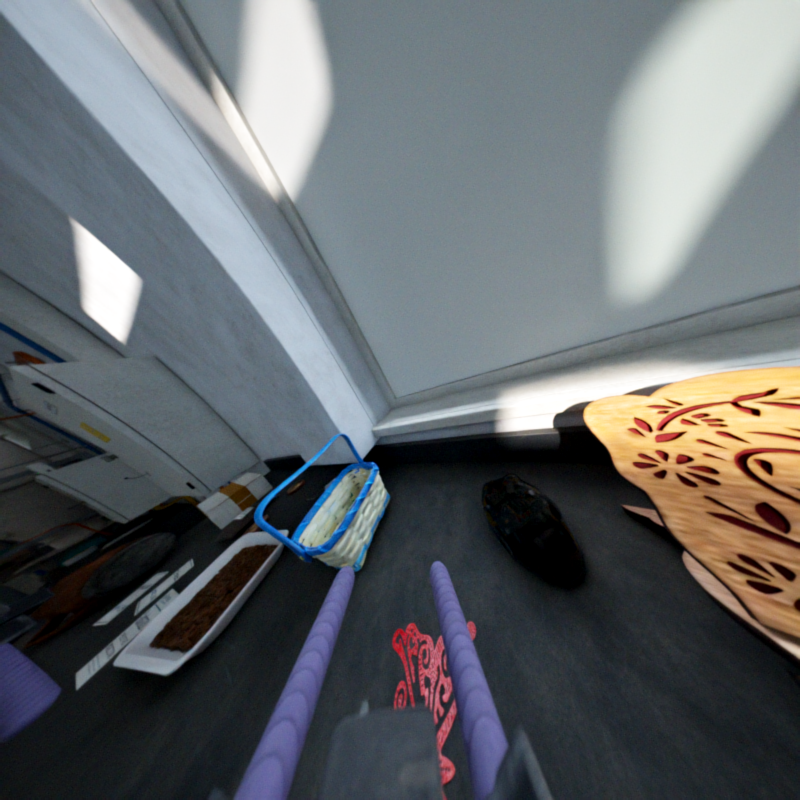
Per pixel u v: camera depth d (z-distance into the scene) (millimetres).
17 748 465
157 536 754
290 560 462
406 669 250
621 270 350
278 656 328
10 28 335
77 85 348
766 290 326
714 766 183
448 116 361
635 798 182
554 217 351
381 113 395
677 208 317
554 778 191
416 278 480
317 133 450
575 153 325
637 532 267
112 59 390
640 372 308
